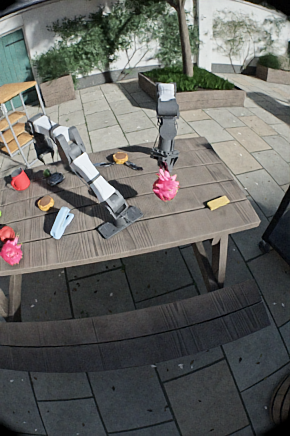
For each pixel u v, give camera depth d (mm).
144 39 3566
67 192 1122
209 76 3368
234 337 880
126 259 1696
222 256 1029
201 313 978
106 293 1535
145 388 1099
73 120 3218
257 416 841
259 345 1183
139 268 1642
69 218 992
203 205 1007
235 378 1068
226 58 4361
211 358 1186
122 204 900
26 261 883
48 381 1117
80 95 3973
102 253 891
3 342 896
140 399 1050
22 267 865
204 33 3644
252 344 1198
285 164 2286
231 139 2611
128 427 916
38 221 1018
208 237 932
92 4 2722
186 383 1098
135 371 1178
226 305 987
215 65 4493
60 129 761
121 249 897
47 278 1623
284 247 1419
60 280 1610
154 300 1482
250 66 4608
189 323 954
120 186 1117
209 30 3584
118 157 1217
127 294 1522
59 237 943
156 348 892
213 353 1206
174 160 848
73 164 812
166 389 1085
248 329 893
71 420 935
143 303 1474
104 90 4001
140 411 994
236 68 4628
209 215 970
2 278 1626
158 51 3980
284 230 1508
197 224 945
